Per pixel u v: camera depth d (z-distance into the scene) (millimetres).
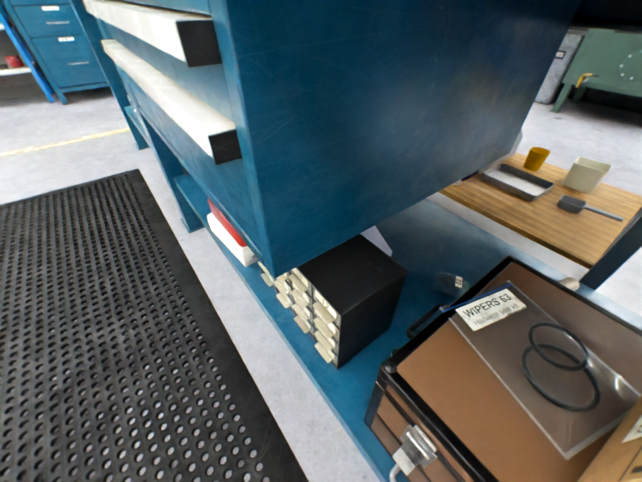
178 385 744
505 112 520
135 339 841
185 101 329
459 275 695
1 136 2014
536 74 513
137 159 1743
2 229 1224
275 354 816
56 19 2248
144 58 476
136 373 776
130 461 625
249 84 218
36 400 717
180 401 715
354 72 271
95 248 1134
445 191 1006
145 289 992
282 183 291
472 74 391
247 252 692
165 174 1050
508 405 291
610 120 2255
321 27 228
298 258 376
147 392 731
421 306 628
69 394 727
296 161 286
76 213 1311
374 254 490
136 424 677
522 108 557
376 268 466
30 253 1114
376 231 793
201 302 946
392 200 444
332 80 261
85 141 1948
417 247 770
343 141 311
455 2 301
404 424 333
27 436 659
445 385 306
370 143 340
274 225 316
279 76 229
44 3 2171
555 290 402
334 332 454
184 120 310
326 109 274
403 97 332
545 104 2564
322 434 670
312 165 302
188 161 542
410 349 335
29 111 2421
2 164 1694
